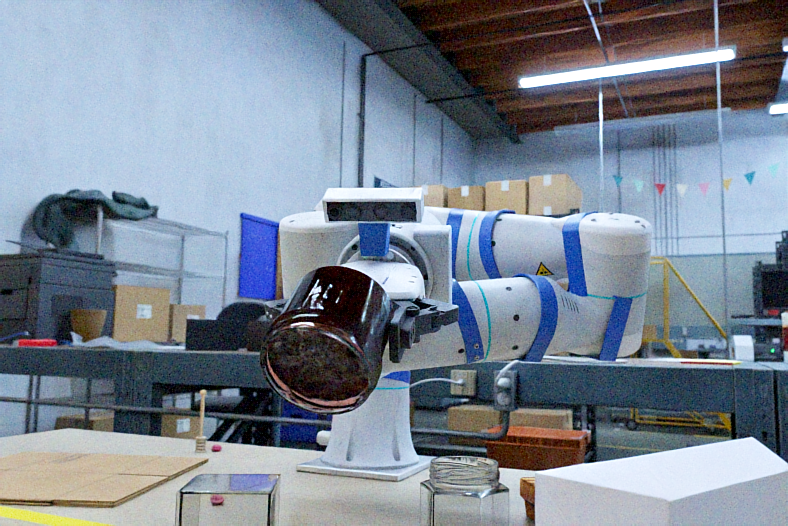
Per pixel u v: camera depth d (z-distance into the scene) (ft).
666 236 35.688
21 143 13.684
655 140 36.545
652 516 1.022
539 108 35.999
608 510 1.080
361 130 26.847
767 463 1.599
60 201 13.770
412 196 2.009
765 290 16.776
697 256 26.322
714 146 35.315
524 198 15.622
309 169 23.619
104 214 14.394
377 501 2.902
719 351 32.711
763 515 1.195
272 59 21.782
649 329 25.293
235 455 3.970
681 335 26.250
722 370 5.288
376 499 2.938
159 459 3.645
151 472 3.294
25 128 13.775
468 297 2.748
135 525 2.471
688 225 35.414
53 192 14.321
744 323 16.536
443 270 2.235
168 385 8.058
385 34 26.946
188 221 18.025
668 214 35.872
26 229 13.727
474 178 40.473
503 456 13.712
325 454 3.604
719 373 5.294
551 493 1.165
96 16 15.481
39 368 8.340
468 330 2.701
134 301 14.592
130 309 14.485
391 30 26.589
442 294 2.253
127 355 7.784
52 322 9.777
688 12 25.736
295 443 20.320
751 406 5.171
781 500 1.247
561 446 13.237
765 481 1.211
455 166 37.455
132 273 16.219
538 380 5.856
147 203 14.575
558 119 37.563
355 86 26.940
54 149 14.375
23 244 10.401
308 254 2.521
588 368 5.698
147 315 14.890
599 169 37.588
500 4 24.570
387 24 26.089
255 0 21.045
